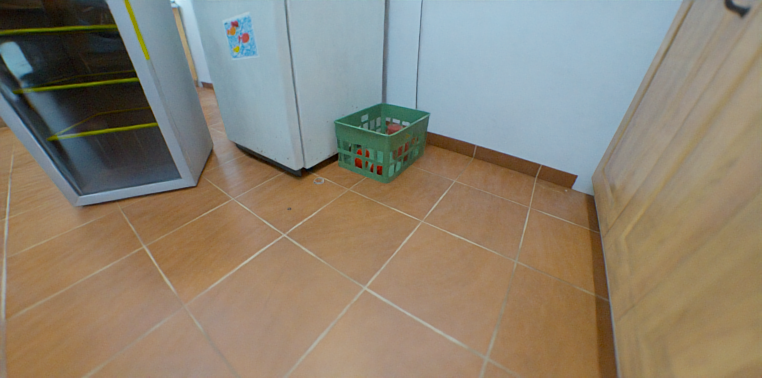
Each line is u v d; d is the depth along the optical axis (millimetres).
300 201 937
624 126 781
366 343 518
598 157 964
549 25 859
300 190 998
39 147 688
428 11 1083
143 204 878
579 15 794
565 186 1088
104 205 861
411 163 1203
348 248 753
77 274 600
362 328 547
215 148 1312
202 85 2733
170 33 900
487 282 659
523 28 912
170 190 963
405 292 632
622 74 799
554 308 588
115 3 596
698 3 521
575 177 1045
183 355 465
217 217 839
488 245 777
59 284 569
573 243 786
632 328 391
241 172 1102
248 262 685
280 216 861
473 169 1194
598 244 782
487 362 486
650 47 723
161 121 804
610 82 831
